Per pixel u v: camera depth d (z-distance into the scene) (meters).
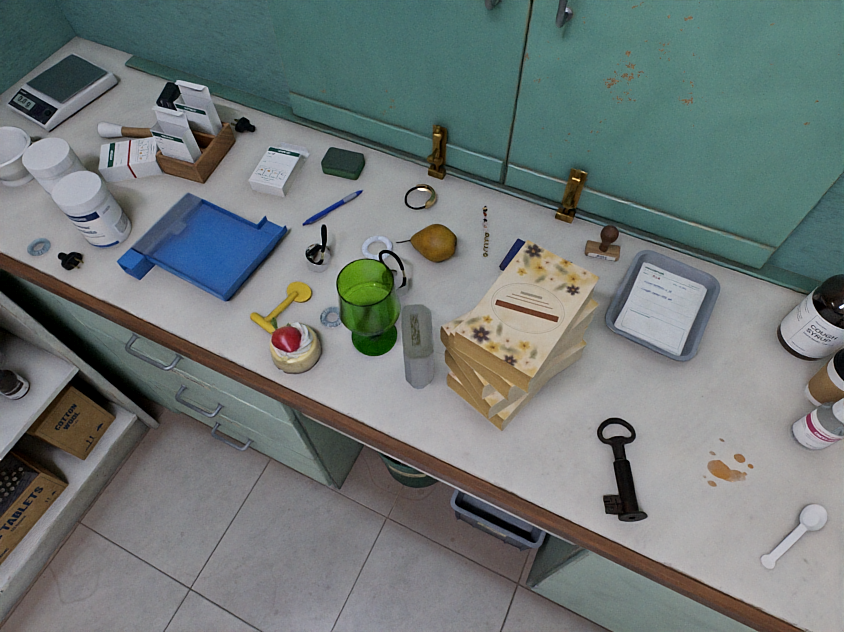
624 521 0.763
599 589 1.092
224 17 1.097
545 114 0.902
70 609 1.532
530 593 1.531
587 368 0.885
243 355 0.908
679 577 0.730
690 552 0.745
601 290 0.959
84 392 1.708
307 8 0.945
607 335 0.914
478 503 1.650
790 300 0.942
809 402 0.849
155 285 0.982
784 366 0.880
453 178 1.098
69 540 1.624
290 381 0.883
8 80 1.262
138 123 1.197
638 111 0.826
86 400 1.526
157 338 0.934
